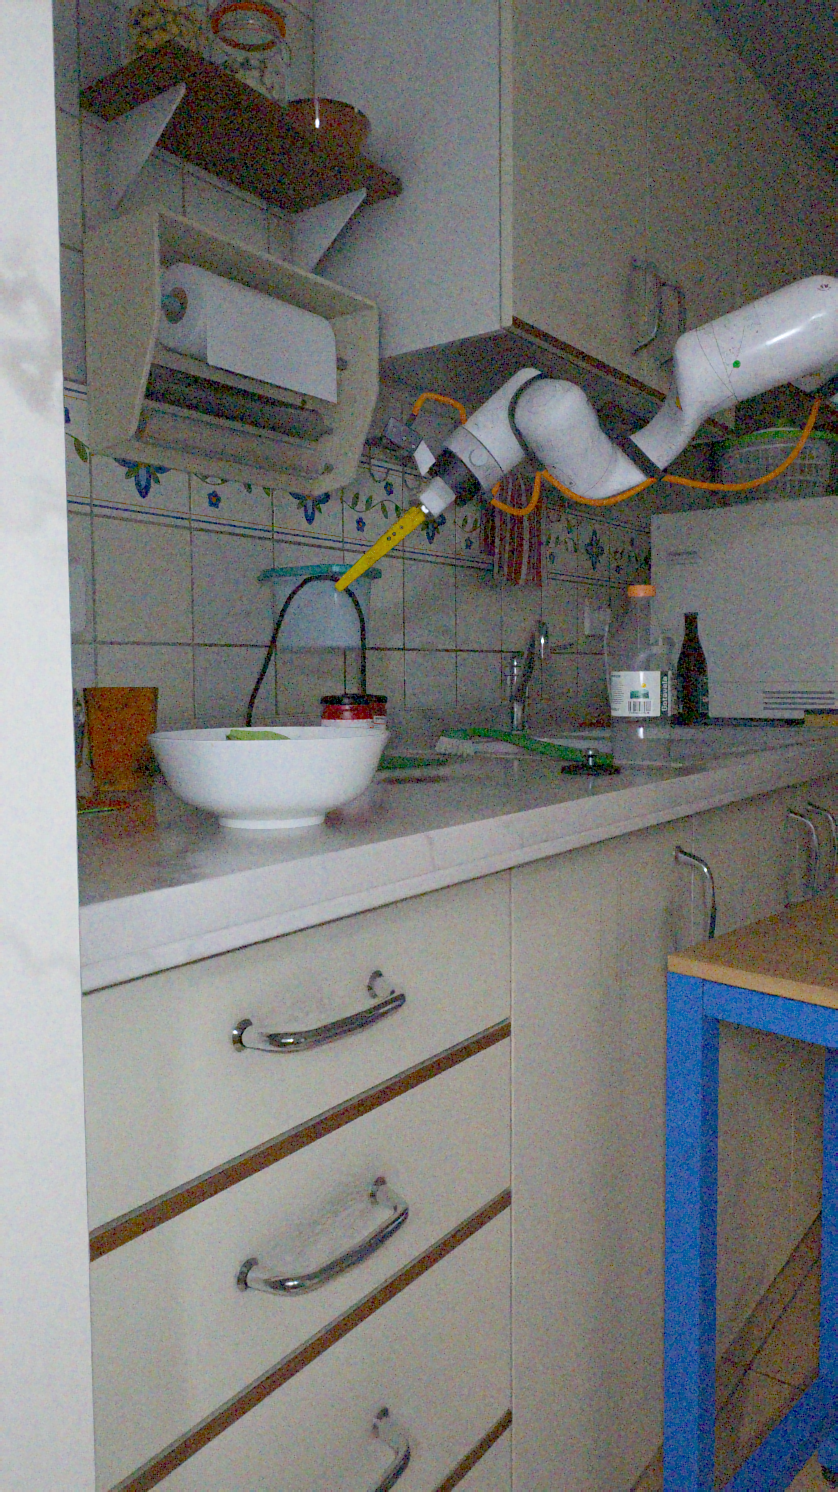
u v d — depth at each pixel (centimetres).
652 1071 112.1
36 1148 39.1
